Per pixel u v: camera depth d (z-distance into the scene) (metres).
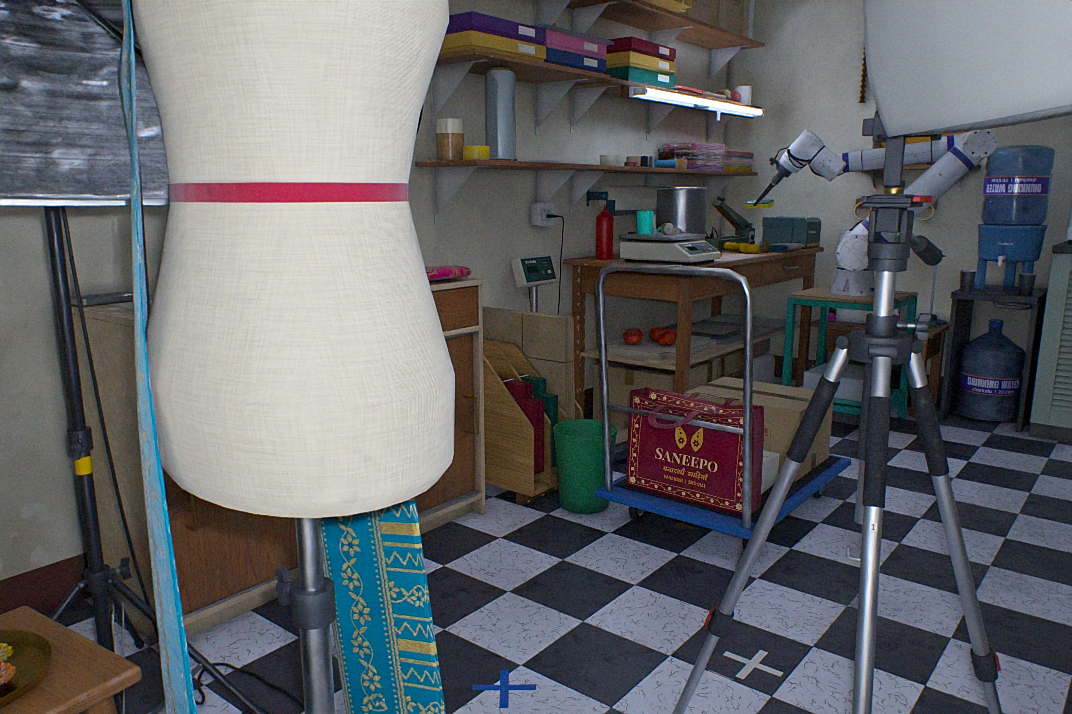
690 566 2.350
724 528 2.318
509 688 1.771
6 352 1.942
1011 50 0.624
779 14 4.408
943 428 3.718
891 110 0.896
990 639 1.964
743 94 4.364
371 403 0.655
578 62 3.076
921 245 1.171
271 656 1.896
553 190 3.372
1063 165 3.717
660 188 3.690
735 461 2.363
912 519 2.685
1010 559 2.391
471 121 3.069
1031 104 0.621
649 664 1.862
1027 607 2.115
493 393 2.813
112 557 2.046
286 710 1.698
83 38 1.191
